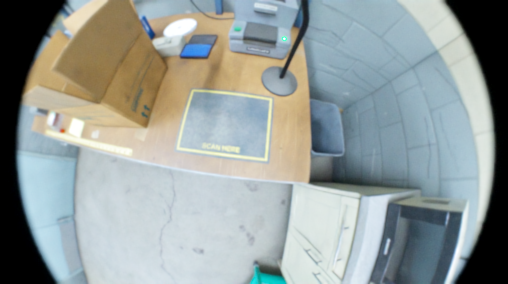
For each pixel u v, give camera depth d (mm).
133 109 234
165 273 864
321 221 606
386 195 329
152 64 260
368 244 289
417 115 431
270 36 309
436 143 316
